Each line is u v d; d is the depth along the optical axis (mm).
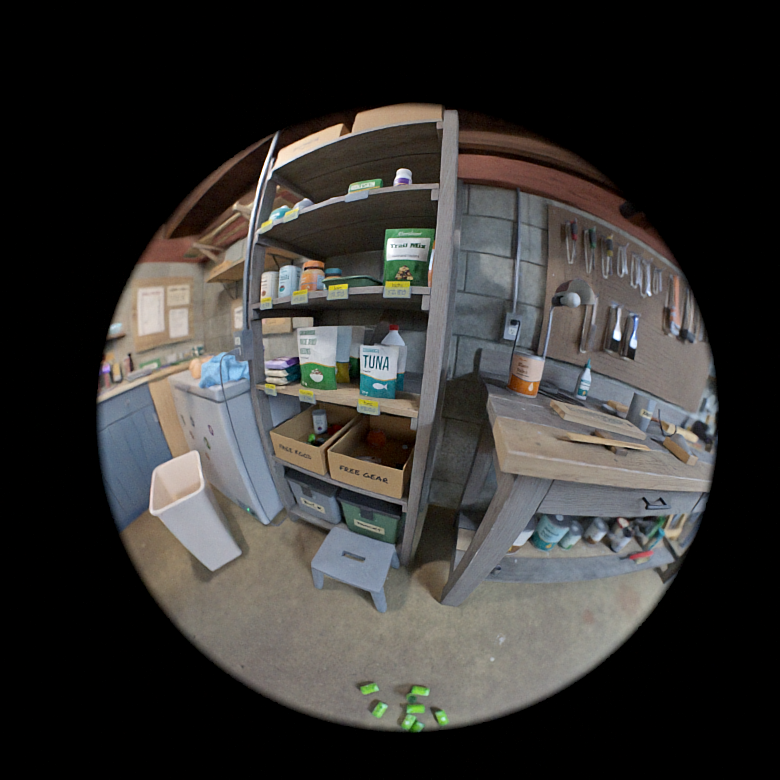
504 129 268
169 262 663
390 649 486
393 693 308
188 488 677
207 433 742
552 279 627
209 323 1257
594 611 473
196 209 522
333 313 972
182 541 439
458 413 1014
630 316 539
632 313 525
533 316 742
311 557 844
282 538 902
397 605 681
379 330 932
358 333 751
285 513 1066
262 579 649
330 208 381
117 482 392
